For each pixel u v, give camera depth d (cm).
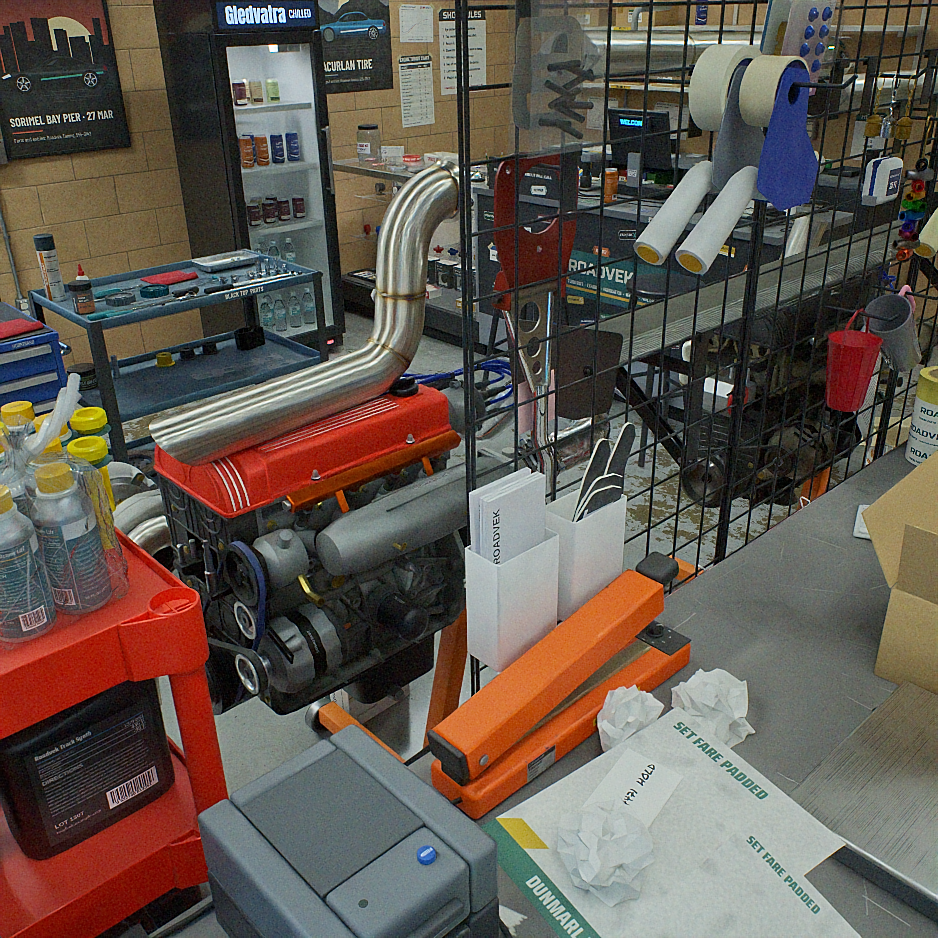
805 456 212.0
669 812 107.3
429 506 152.0
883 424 206.3
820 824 106.2
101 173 495.5
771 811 107.5
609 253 437.1
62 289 338.2
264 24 449.5
